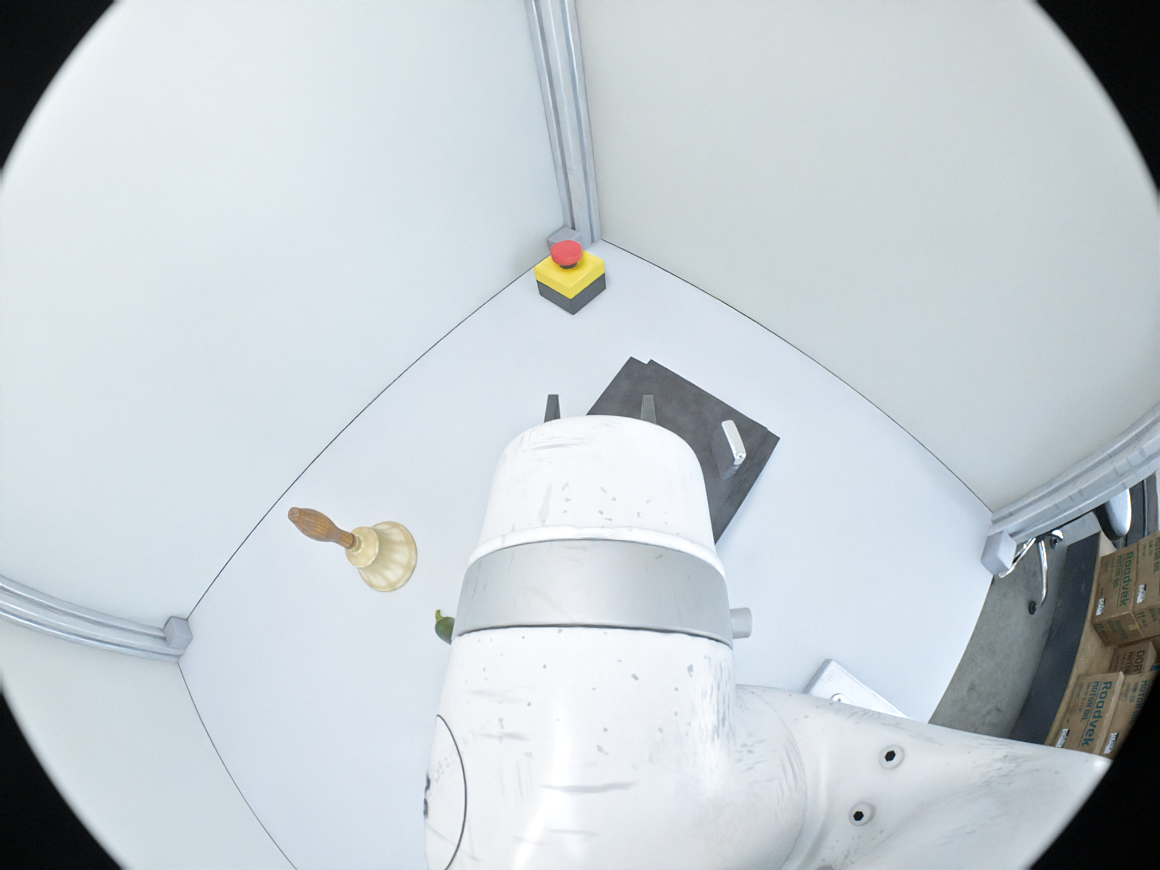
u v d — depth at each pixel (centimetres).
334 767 29.6
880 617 31.8
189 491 33.2
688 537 10.5
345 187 30.9
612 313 53.2
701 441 39.7
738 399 45.4
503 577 8.7
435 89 29.8
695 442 39.7
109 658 21.5
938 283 25.8
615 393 43.3
